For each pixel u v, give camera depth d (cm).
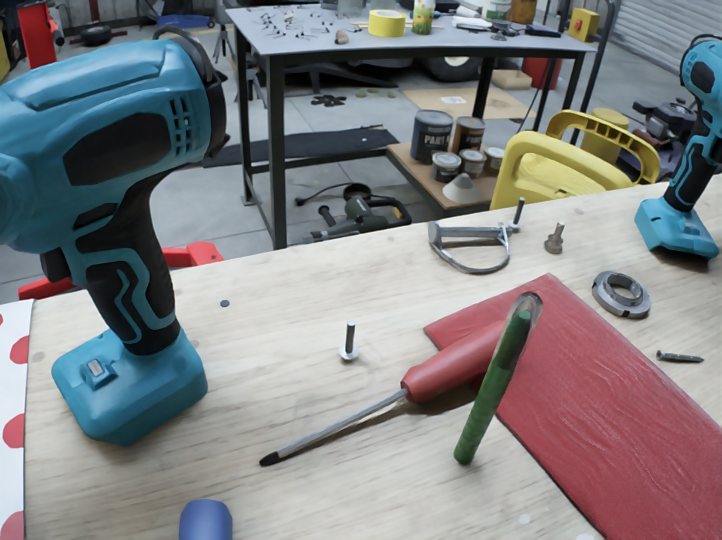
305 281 41.7
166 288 28.6
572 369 35.5
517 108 317.1
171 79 20.8
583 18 169.2
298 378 34.2
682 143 249.2
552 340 37.4
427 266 44.2
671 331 39.9
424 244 46.6
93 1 383.4
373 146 254.7
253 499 27.4
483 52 147.0
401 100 310.0
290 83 320.6
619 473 29.1
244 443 30.1
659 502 27.4
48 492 26.0
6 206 17.2
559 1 602.4
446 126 199.2
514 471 29.7
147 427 29.5
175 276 41.1
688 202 47.3
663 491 28.0
